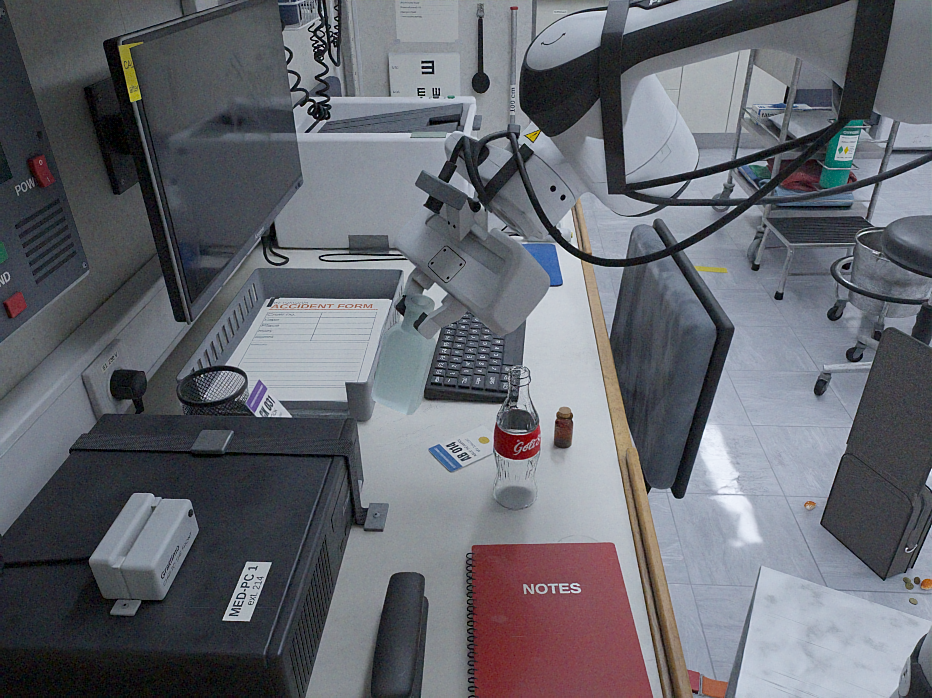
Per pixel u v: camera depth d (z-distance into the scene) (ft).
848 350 7.904
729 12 1.562
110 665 1.830
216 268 2.936
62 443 2.624
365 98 5.288
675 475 3.470
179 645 1.806
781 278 9.135
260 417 2.624
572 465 2.854
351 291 4.041
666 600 2.224
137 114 2.327
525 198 2.152
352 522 2.563
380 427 3.088
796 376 7.720
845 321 8.726
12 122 2.069
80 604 1.920
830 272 9.100
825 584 5.344
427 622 2.232
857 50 1.496
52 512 2.221
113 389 2.848
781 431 6.912
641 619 2.228
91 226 3.053
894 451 5.035
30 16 2.654
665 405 3.305
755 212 11.915
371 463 2.885
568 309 3.979
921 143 14.349
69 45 2.887
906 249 6.270
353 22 7.955
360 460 2.685
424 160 4.386
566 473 2.814
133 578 1.876
